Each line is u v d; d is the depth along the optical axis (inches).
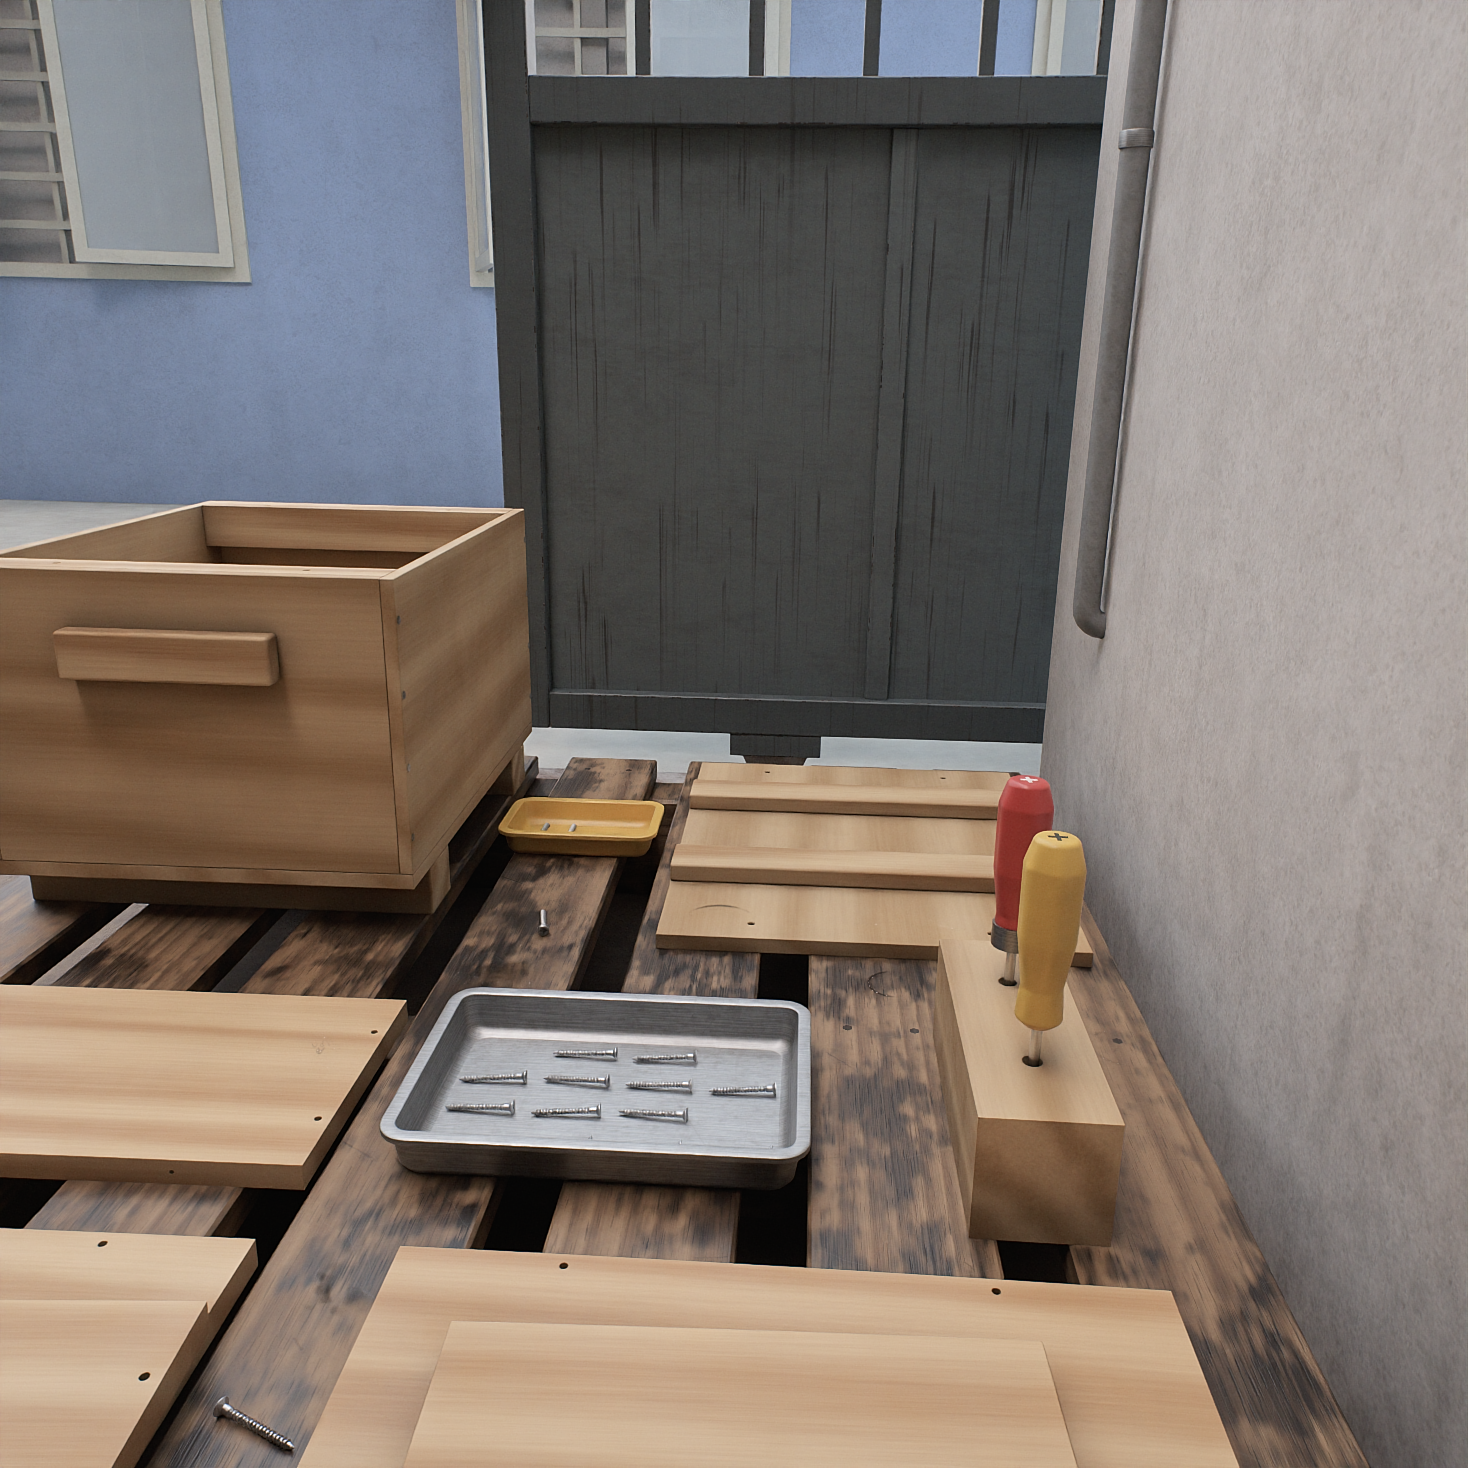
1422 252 24.03
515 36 54.53
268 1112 27.02
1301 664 28.94
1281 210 31.30
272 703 34.37
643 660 63.37
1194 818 36.29
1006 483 59.63
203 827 35.62
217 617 33.73
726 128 55.84
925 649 62.27
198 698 34.46
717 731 63.37
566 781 49.64
